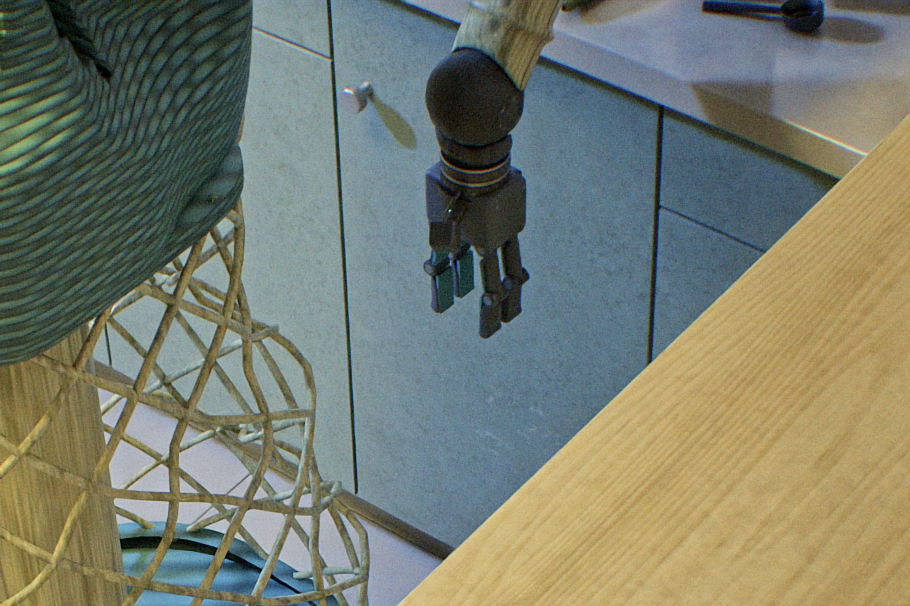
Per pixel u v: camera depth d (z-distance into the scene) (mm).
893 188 1005
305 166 2710
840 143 2123
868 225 989
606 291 2505
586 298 2532
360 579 2469
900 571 857
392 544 3110
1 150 1807
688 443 910
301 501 3176
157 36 1965
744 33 2247
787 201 2260
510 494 2817
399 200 2639
